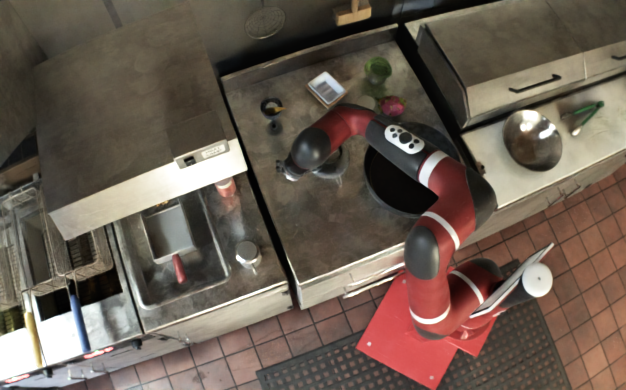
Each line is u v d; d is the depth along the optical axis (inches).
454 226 38.17
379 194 64.40
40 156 41.78
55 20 46.96
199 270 62.70
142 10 52.47
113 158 41.78
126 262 60.44
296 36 69.94
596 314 94.52
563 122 68.58
